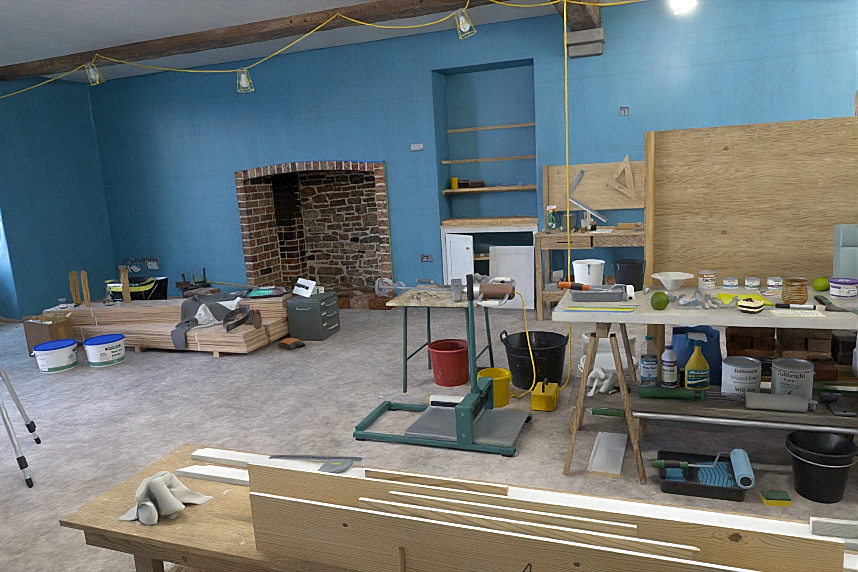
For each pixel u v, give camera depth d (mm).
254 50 6155
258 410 3684
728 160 2863
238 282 7185
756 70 4964
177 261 7444
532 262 5860
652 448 2896
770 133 2783
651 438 3000
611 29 5279
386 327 5509
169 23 4957
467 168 6369
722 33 4997
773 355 3273
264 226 7248
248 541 1449
